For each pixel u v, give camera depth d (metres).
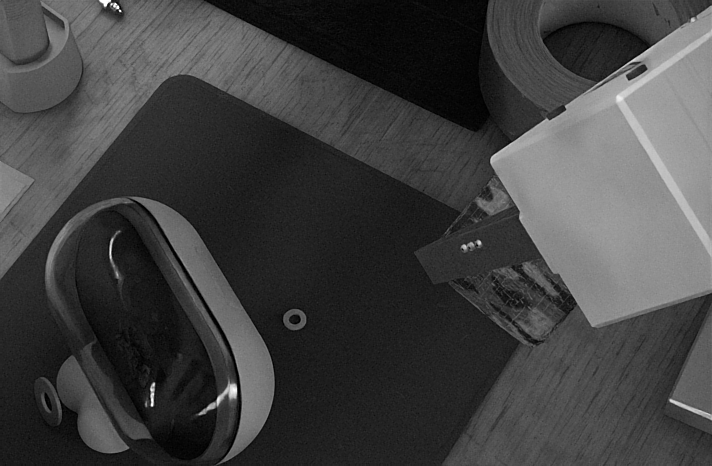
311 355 1.020
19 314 1.033
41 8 1.075
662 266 0.528
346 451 0.991
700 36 0.526
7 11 1.052
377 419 1.001
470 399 1.006
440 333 1.027
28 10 1.058
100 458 0.990
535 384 1.014
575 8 1.118
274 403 1.006
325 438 0.995
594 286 0.556
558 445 0.996
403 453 0.991
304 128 1.098
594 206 0.537
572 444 0.996
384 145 1.092
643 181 0.516
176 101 1.104
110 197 1.071
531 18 1.071
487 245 0.631
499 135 1.095
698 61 0.520
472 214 0.679
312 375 1.014
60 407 0.983
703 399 0.989
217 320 0.939
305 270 1.047
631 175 0.518
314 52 1.121
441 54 1.119
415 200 1.069
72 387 0.994
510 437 0.999
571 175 0.538
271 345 1.023
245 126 1.095
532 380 1.015
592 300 0.561
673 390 0.993
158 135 1.092
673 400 0.990
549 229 0.559
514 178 0.559
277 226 1.061
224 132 1.093
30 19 1.065
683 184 0.510
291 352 1.021
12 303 1.037
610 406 1.008
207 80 1.115
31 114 1.103
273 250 1.053
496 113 1.087
